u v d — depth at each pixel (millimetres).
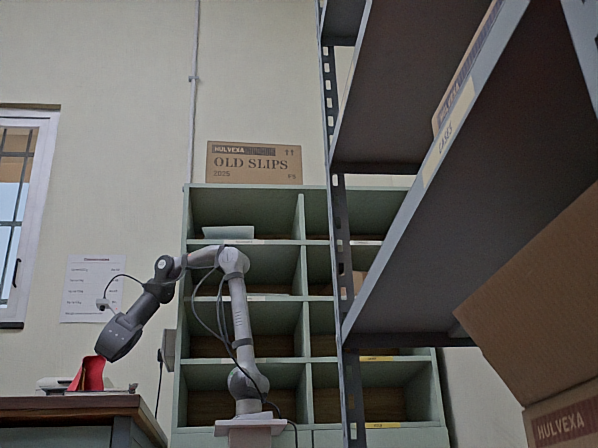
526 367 551
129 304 2238
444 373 1922
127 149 2530
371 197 2170
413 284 941
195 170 2517
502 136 598
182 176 2499
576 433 498
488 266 889
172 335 1866
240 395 1531
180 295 1886
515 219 758
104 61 2721
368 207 2235
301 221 2046
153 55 2763
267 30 2896
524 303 515
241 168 2167
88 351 2149
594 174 669
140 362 2149
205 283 2268
